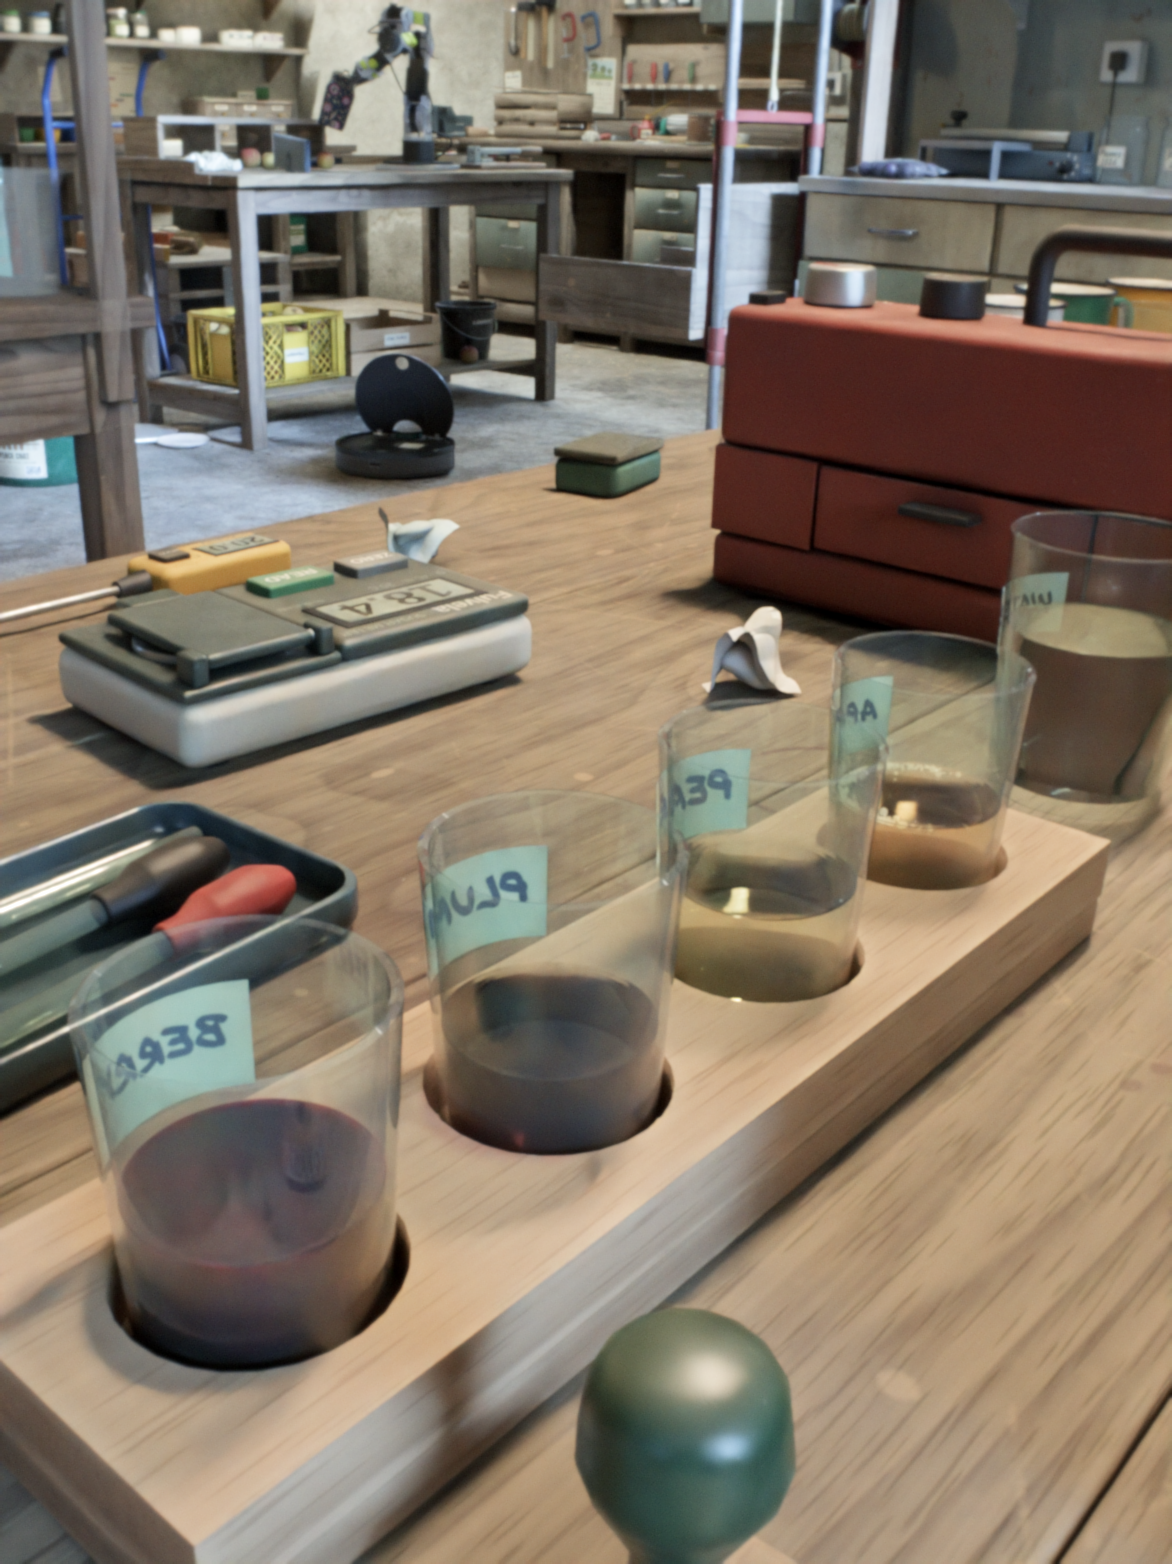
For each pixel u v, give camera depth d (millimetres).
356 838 451
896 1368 263
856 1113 319
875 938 346
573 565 732
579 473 863
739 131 6770
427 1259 245
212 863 399
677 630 643
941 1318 274
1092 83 3441
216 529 3771
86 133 1719
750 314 637
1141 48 3315
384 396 4468
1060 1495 239
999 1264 288
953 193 3110
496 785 490
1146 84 3365
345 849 445
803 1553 228
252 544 688
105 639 520
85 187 1744
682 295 3295
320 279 8907
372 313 7961
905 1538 231
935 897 365
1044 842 395
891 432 609
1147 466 545
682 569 730
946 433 593
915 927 351
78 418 1848
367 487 4231
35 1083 325
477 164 5106
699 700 566
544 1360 249
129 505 1926
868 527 629
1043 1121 330
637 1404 174
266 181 4363
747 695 572
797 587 661
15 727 526
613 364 6474
